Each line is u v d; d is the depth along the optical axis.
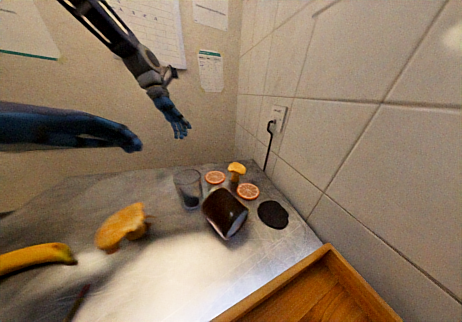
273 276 0.212
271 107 0.449
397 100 0.164
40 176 0.695
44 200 0.299
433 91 0.138
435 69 0.136
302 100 0.313
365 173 0.204
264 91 0.486
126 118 0.690
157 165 0.893
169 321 0.161
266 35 0.438
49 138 0.154
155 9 0.525
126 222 0.217
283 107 0.372
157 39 0.572
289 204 0.363
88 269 0.198
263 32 0.455
